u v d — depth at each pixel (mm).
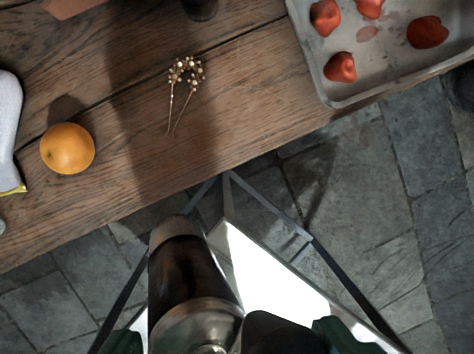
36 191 400
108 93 377
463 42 370
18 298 1367
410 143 1285
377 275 1427
